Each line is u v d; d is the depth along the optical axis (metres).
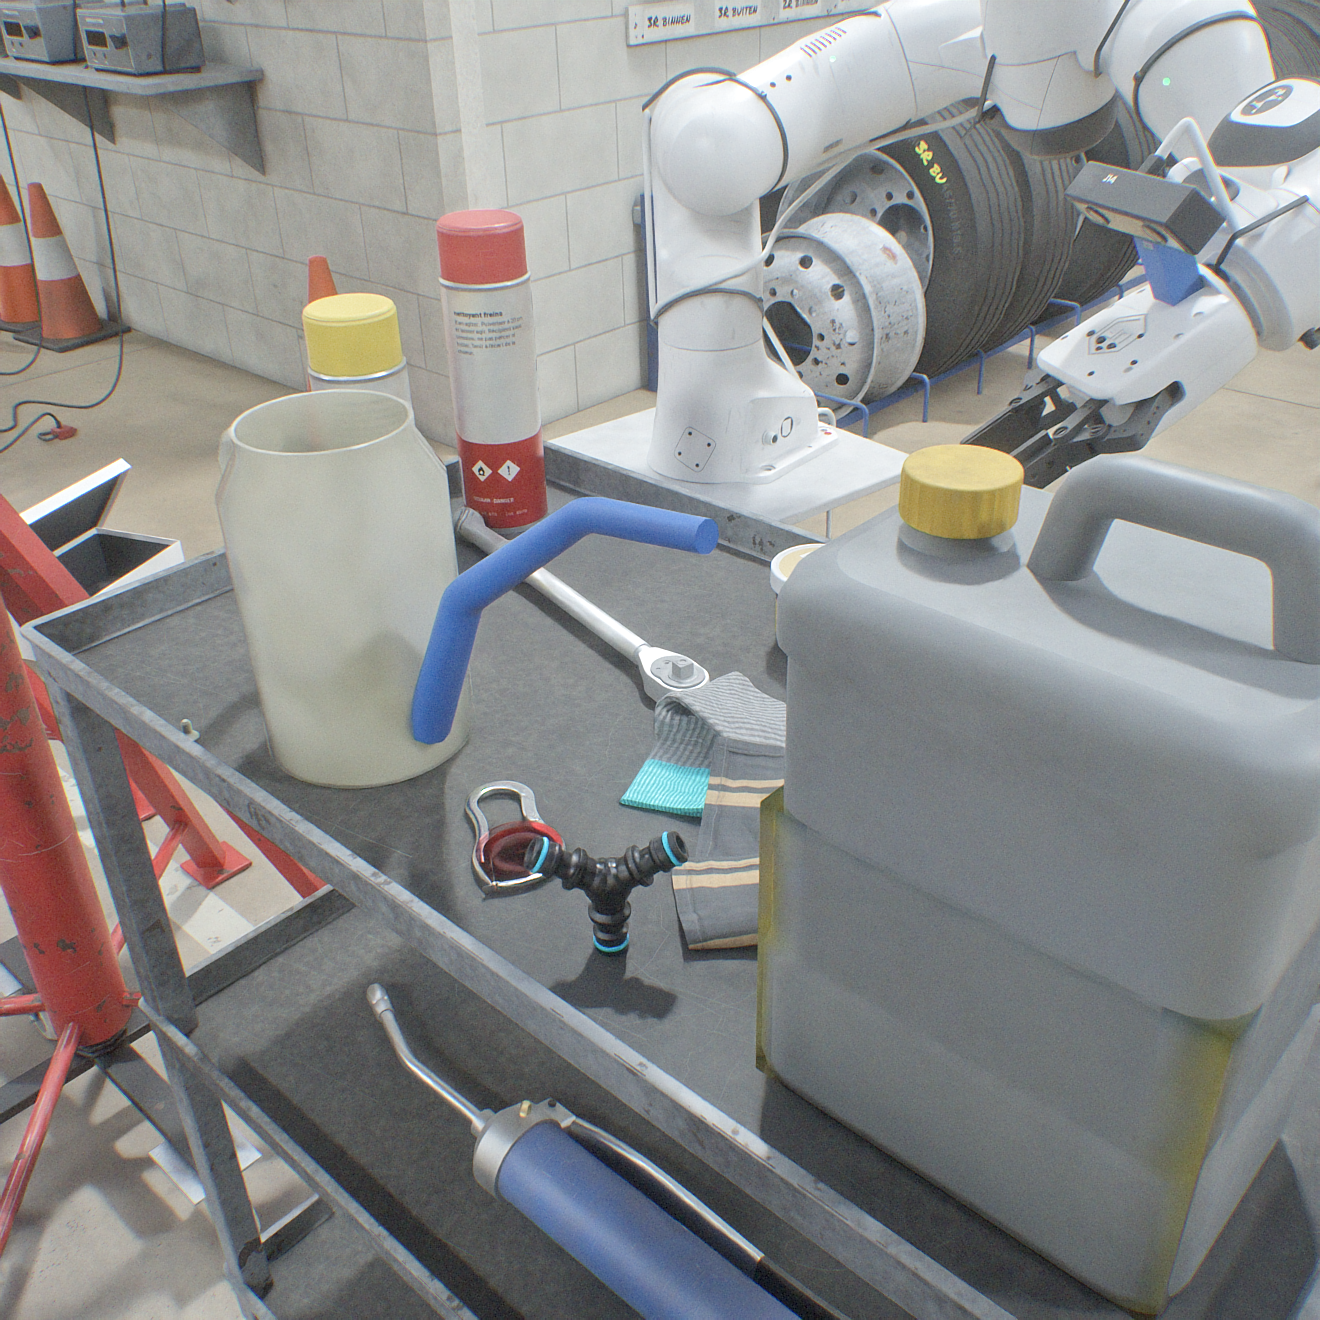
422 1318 1.200
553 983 0.617
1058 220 3.573
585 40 3.326
